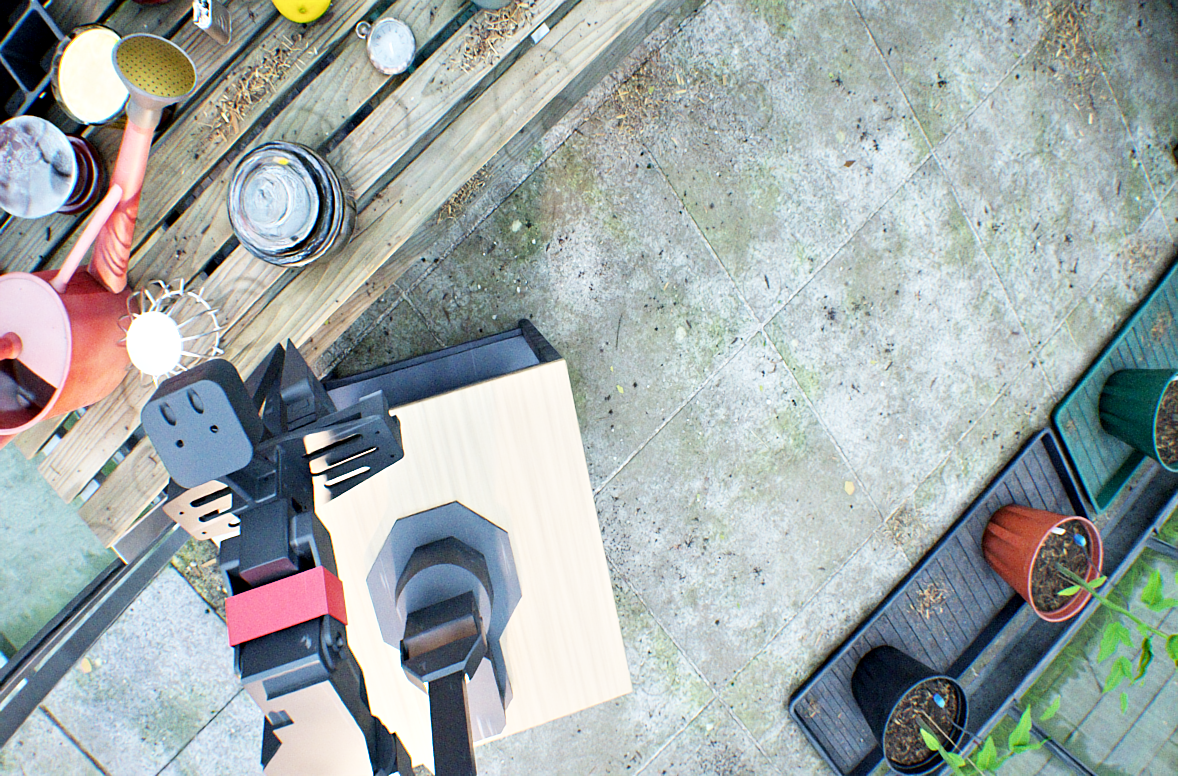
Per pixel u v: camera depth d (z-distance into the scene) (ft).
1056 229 5.774
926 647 6.111
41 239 2.076
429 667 2.511
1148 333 6.131
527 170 4.878
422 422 2.967
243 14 2.104
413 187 2.282
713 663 5.723
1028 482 6.083
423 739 3.177
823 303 5.442
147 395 2.212
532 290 5.002
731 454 5.481
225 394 1.068
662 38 4.915
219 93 2.125
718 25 4.976
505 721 3.048
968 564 6.078
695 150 5.077
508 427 3.041
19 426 1.779
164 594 4.823
